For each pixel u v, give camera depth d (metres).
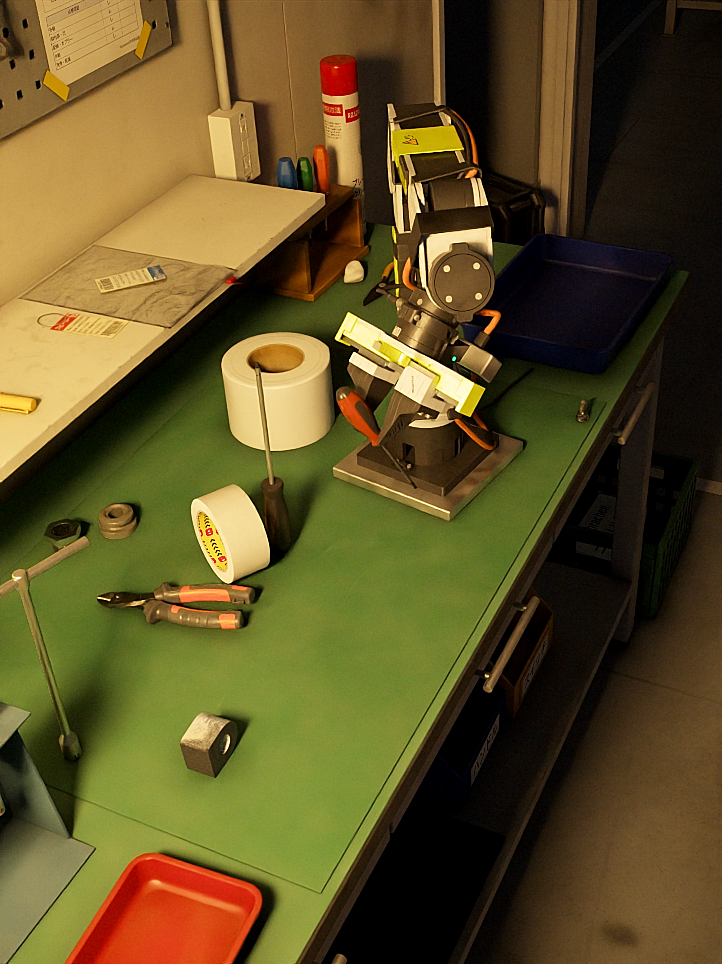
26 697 1.352
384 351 1.223
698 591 2.677
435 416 1.228
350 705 1.314
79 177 1.678
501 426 1.726
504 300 2.016
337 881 1.139
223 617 1.400
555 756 2.091
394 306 2.033
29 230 1.611
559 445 1.680
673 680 2.469
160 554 1.540
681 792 2.244
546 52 3.564
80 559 1.541
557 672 2.231
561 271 2.093
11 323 1.555
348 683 1.340
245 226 1.751
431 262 1.177
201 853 1.173
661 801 2.230
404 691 1.326
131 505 1.626
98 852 1.181
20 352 1.493
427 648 1.377
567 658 2.258
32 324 1.550
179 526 1.584
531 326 1.947
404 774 1.238
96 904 1.134
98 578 1.509
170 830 1.195
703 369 3.408
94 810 1.222
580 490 1.803
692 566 2.745
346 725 1.291
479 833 1.954
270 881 1.143
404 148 1.297
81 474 1.694
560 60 3.546
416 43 2.569
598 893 2.083
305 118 2.212
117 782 1.247
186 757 1.240
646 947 1.997
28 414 1.378
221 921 1.108
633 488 2.287
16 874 1.162
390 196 2.624
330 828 1.185
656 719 2.389
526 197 3.462
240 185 1.872
